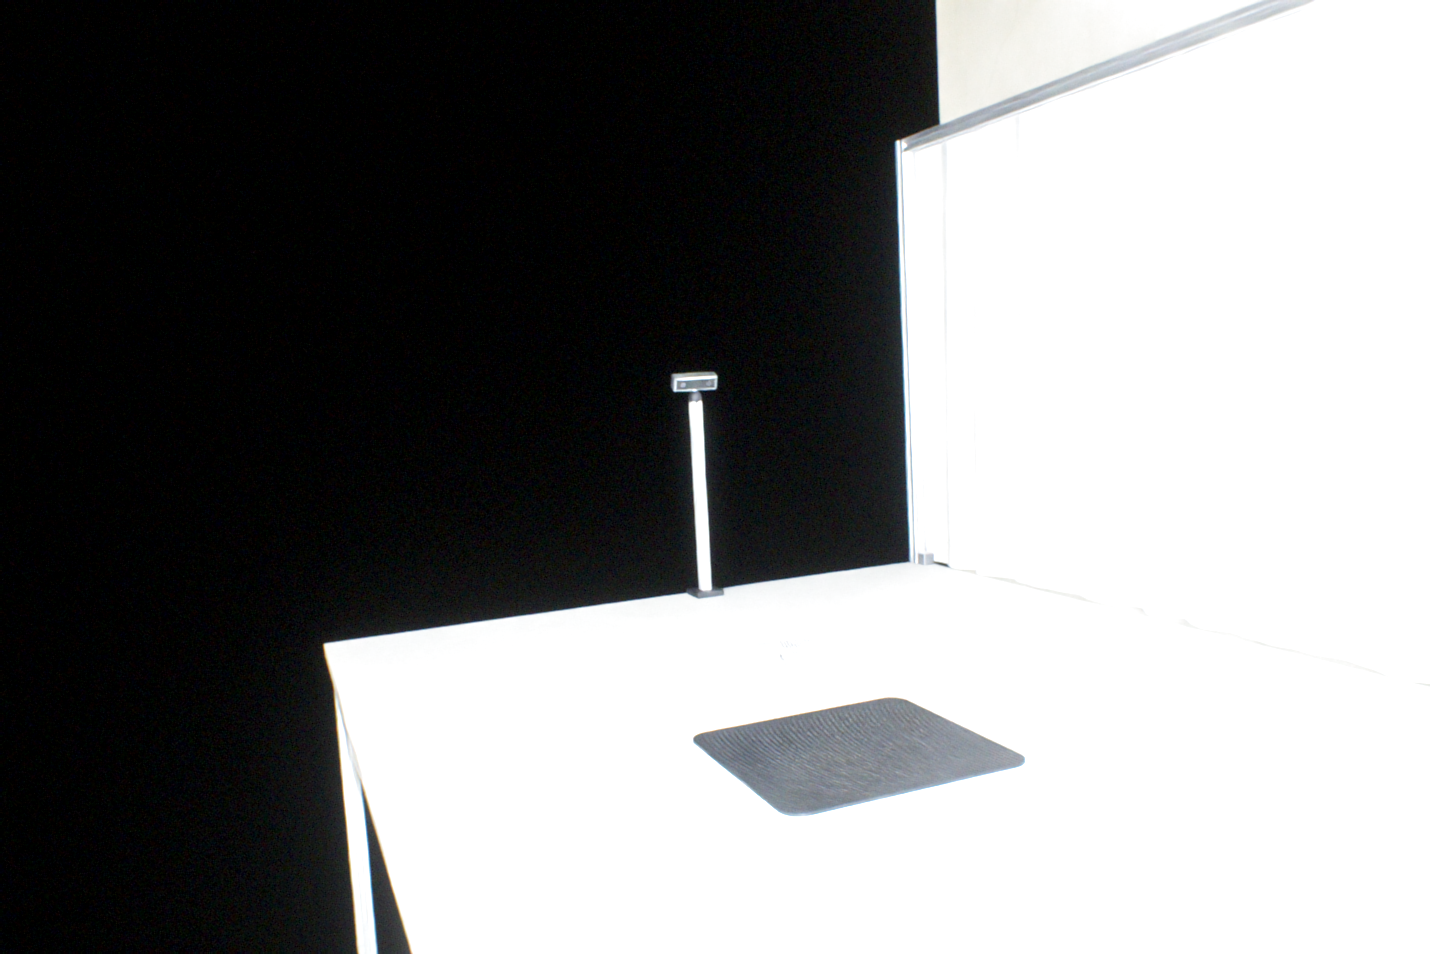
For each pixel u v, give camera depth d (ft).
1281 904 2.903
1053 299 6.630
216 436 6.383
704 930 2.925
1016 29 7.179
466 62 6.753
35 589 6.094
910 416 7.881
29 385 6.007
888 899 3.041
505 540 7.079
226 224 6.316
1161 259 5.823
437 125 6.717
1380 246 4.726
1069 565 6.753
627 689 5.192
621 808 3.775
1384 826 3.331
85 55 5.986
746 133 7.494
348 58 6.495
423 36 6.646
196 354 6.309
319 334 6.553
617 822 3.659
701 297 7.462
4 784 6.110
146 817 6.399
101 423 6.153
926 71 7.991
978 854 3.286
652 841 3.496
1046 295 6.662
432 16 6.656
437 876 3.328
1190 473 5.796
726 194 7.473
